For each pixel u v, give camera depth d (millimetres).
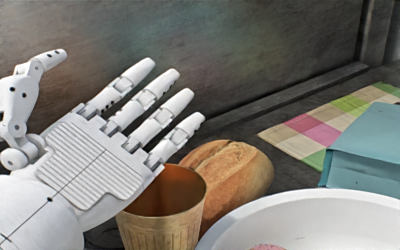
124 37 823
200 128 961
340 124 972
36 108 798
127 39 828
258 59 990
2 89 477
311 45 1047
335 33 1069
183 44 887
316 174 878
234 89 991
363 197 731
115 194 491
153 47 859
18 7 719
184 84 924
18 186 431
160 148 551
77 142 501
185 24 872
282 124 970
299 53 1040
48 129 507
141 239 640
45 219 419
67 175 480
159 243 640
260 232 737
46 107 806
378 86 1060
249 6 925
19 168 473
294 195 737
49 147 489
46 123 817
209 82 952
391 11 1111
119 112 553
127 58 842
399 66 1115
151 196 697
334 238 761
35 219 413
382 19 1107
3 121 469
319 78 1080
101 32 799
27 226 407
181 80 917
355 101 1023
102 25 795
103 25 796
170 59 886
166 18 848
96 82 832
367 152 813
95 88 836
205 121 976
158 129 561
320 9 1018
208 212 743
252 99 1027
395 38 1176
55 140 492
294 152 915
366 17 1089
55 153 486
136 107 561
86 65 810
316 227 756
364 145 832
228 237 702
